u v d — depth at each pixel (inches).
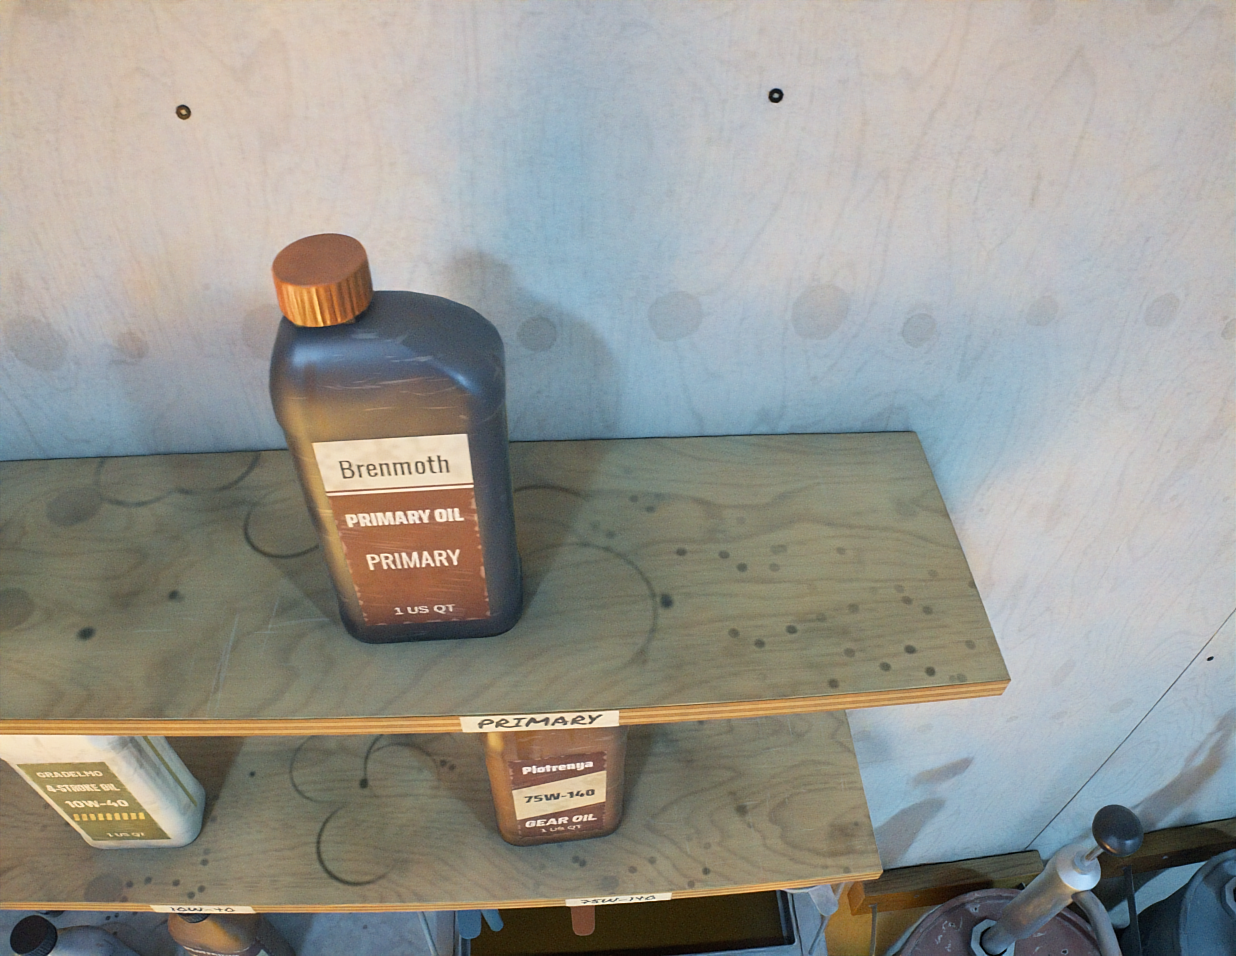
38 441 23.27
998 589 31.89
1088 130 19.20
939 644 20.65
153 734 18.93
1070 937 46.54
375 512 16.98
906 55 17.80
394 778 30.27
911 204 20.41
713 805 30.10
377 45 16.88
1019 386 24.80
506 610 19.84
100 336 21.07
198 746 30.57
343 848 28.46
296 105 17.57
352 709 18.99
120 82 16.74
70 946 33.89
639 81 17.91
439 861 28.37
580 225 20.24
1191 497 29.13
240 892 27.19
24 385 21.88
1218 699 40.90
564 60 17.47
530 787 25.63
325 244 14.57
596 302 21.79
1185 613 34.59
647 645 20.42
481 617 19.70
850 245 21.13
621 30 17.11
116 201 18.59
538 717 19.26
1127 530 30.11
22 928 32.80
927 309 22.65
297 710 18.89
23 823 28.08
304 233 19.72
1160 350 24.18
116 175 18.16
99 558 21.34
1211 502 29.44
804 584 21.73
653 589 21.48
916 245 21.24
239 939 35.59
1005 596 32.26
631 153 19.07
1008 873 51.96
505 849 28.77
